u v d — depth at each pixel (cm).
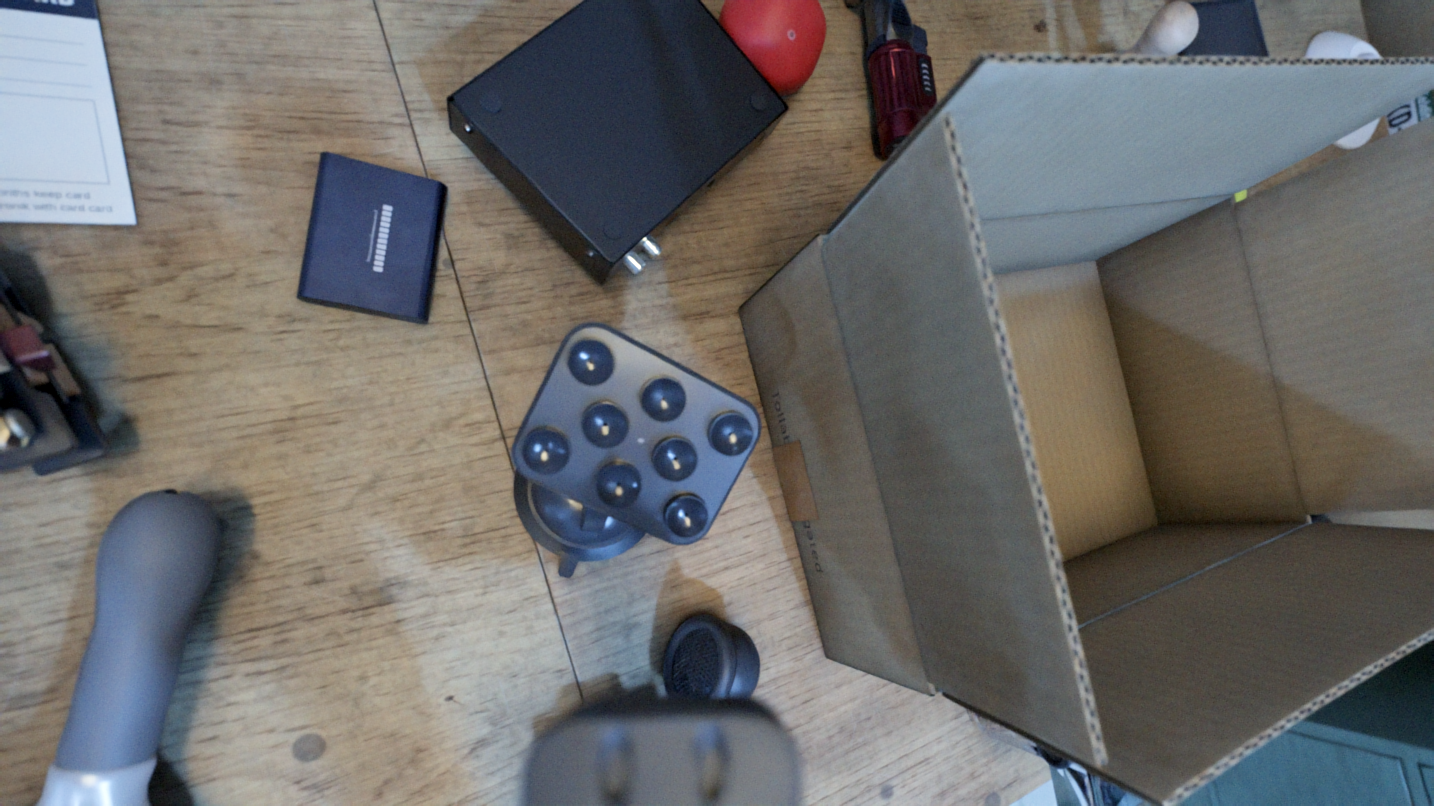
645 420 27.7
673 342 39.4
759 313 38.2
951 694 30.5
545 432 26.5
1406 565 33.9
